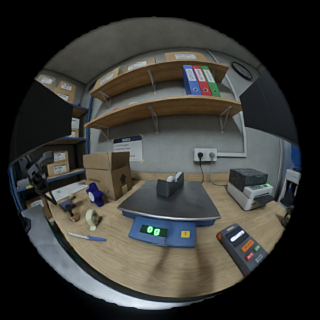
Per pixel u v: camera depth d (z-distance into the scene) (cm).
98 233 16.3
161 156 63.6
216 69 26.1
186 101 36.8
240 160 45.9
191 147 56.7
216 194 35.5
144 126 64.1
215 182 50.9
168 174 61.8
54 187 58.8
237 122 42.3
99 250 10.7
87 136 79.9
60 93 32.8
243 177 21.9
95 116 78.5
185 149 58.1
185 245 12.5
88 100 81.1
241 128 41.9
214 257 7.7
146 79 49.9
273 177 29.5
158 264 9.4
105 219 23.1
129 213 23.9
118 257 10.3
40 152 39.9
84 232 14.7
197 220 17.1
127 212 24.1
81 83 71.0
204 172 56.2
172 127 58.4
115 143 73.3
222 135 48.6
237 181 26.0
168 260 10.2
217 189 40.5
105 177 35.9
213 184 48.2
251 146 40.5
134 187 53.5
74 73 41.8
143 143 66.2
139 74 43.1
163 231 16.8
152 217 20.5
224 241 9.7
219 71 26.7
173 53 27.9
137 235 16.3
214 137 50.8
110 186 35.8
